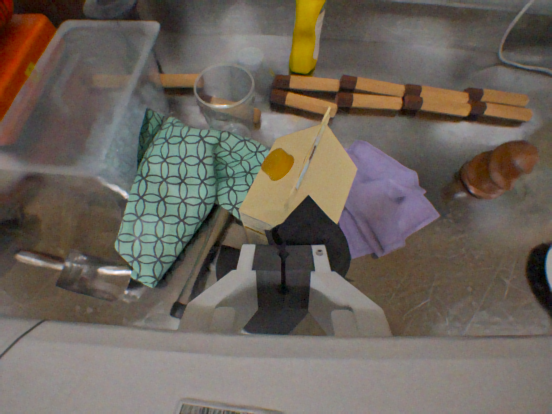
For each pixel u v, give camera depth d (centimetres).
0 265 39.5
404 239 39.4
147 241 36.4
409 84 48.9
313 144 15.6
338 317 6.6
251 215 20.2
